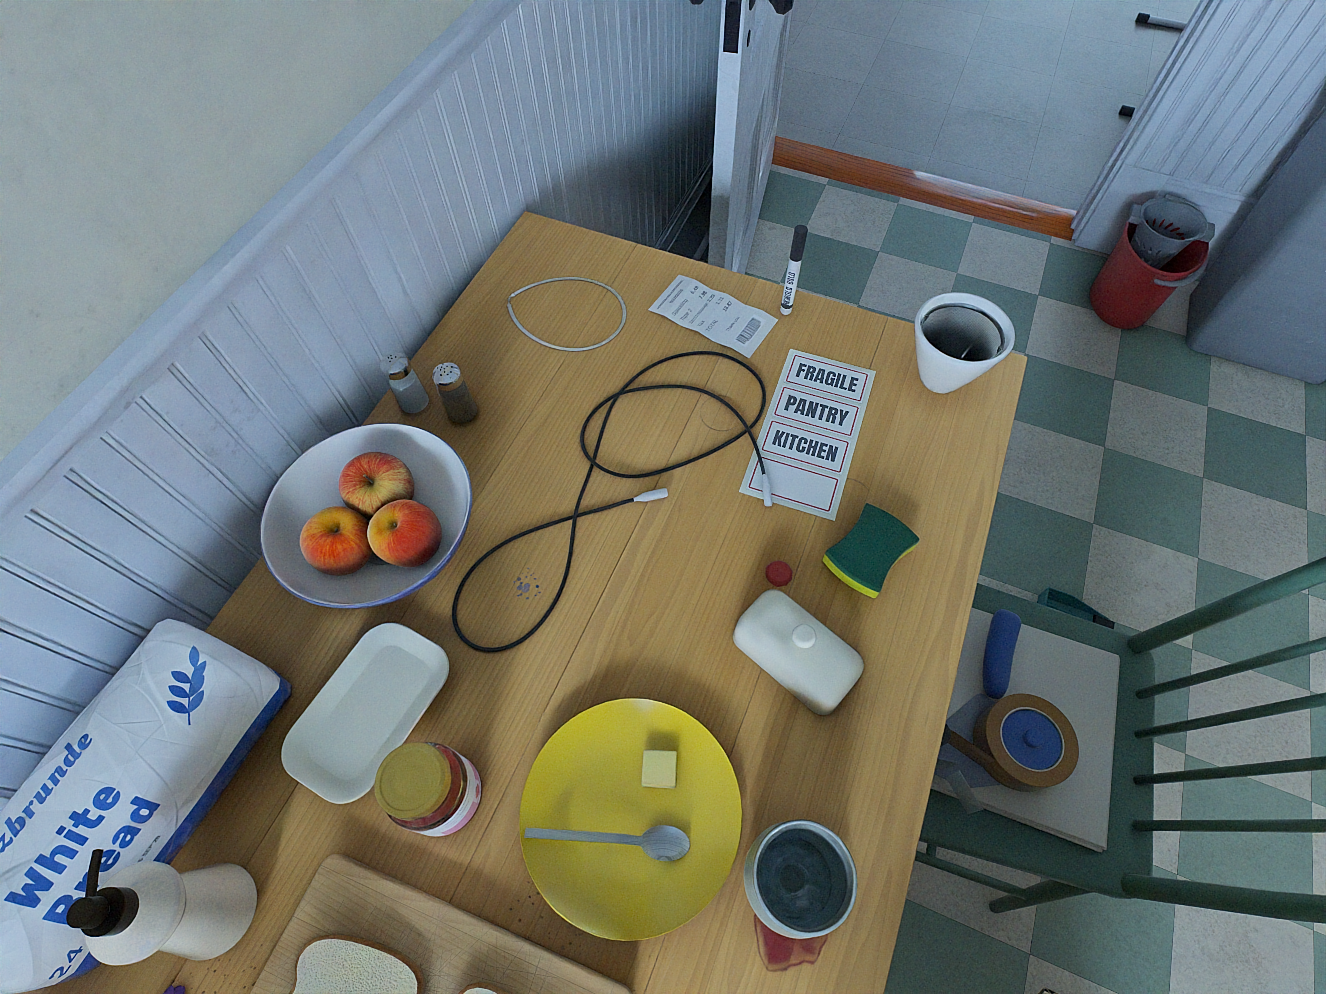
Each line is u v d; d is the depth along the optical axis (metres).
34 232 0.519
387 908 0.624
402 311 0.937
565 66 1.106
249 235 0.673
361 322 0.870
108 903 0.501
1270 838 1.338
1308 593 1.583
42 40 0.485
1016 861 0.922
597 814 0.672
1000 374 0.931
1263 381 1.864
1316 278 1.628
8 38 0.468
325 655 0.753
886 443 0.880
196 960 0.609
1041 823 0.923
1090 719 0.987
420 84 0.805
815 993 0.607
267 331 0.742
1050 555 1.625
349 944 0.600
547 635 0.763
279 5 0.637
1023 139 2.360
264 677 0.663
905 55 2.601
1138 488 1.709
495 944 0.611
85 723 0.600
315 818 0.676
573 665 0.747
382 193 0.830
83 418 0.577
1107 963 1.244
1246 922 1.272
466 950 0.609
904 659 0.748
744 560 0.804
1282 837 1.339
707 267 1.030
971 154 2.323
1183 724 0.922
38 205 0.516
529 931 0.630
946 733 0.923
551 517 0.832
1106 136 2.365
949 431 0.888
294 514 0.784
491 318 0.984
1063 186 2.244
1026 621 1.079
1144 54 2.597
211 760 0.636
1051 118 2.414
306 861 0.658
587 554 0.809
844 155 2.319
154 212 0.596
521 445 0.882
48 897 0.547
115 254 0.578
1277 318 1.745
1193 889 0.805
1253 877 1.307
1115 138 2.360
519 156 1.073
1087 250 2.104
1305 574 0.817
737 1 1.021
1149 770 0.975
